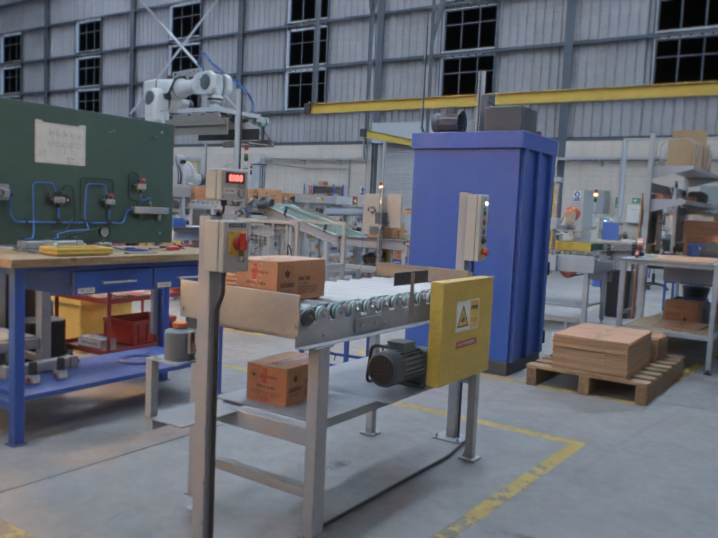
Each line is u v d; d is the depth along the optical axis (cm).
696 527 272.4
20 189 369.9
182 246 440.6
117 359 406.2
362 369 323.5
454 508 279.7
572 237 1918.1
